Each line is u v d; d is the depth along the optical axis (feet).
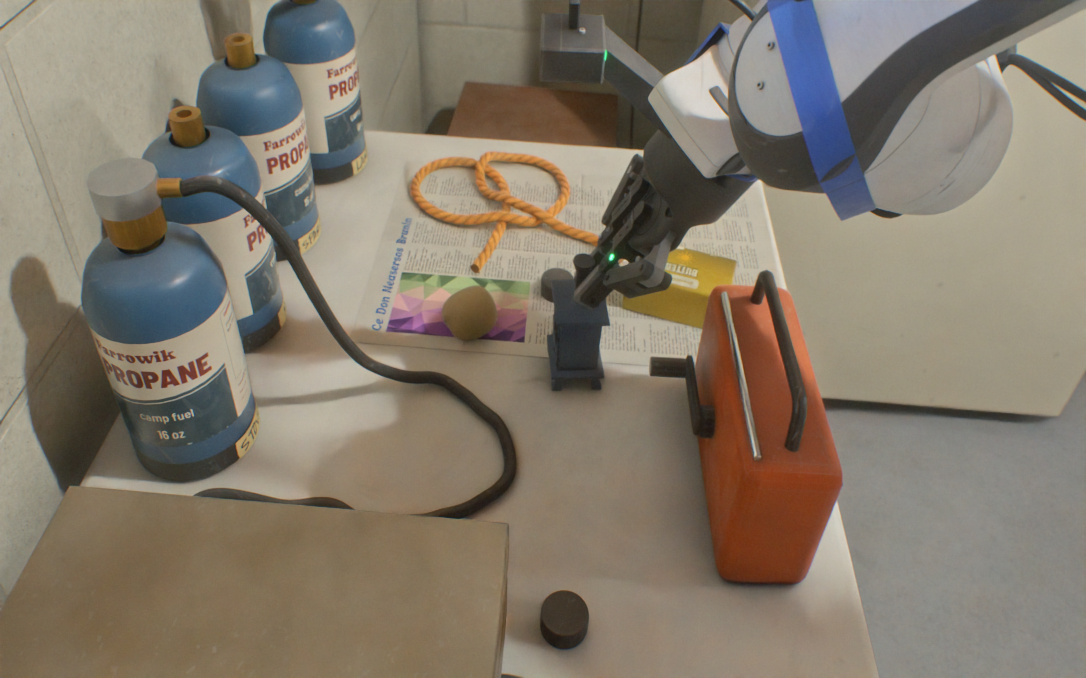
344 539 1.668
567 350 2.380
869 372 5.578
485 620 1.556
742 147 1.473
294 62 2.864
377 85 5.574
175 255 1.902
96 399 2.370
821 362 5.555
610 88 7.133
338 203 3.089
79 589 1.571
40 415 2.114
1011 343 5.347
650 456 2.295
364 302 2.700
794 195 4.814
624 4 6.697
